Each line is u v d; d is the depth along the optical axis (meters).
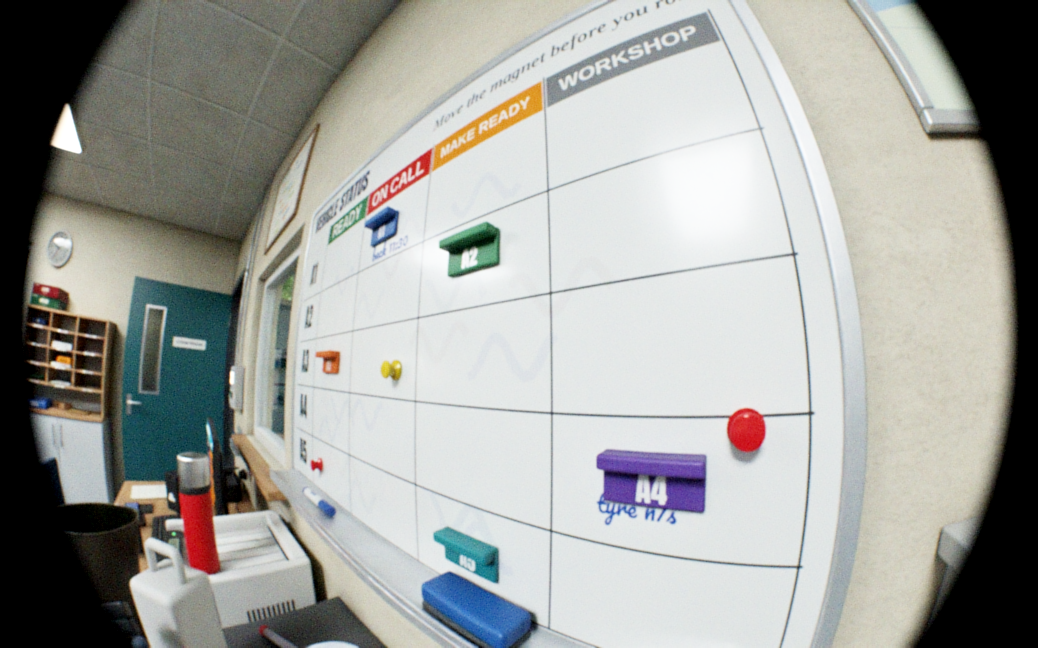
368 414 0.465
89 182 1.041
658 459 0.198
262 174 1.666
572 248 0.286
